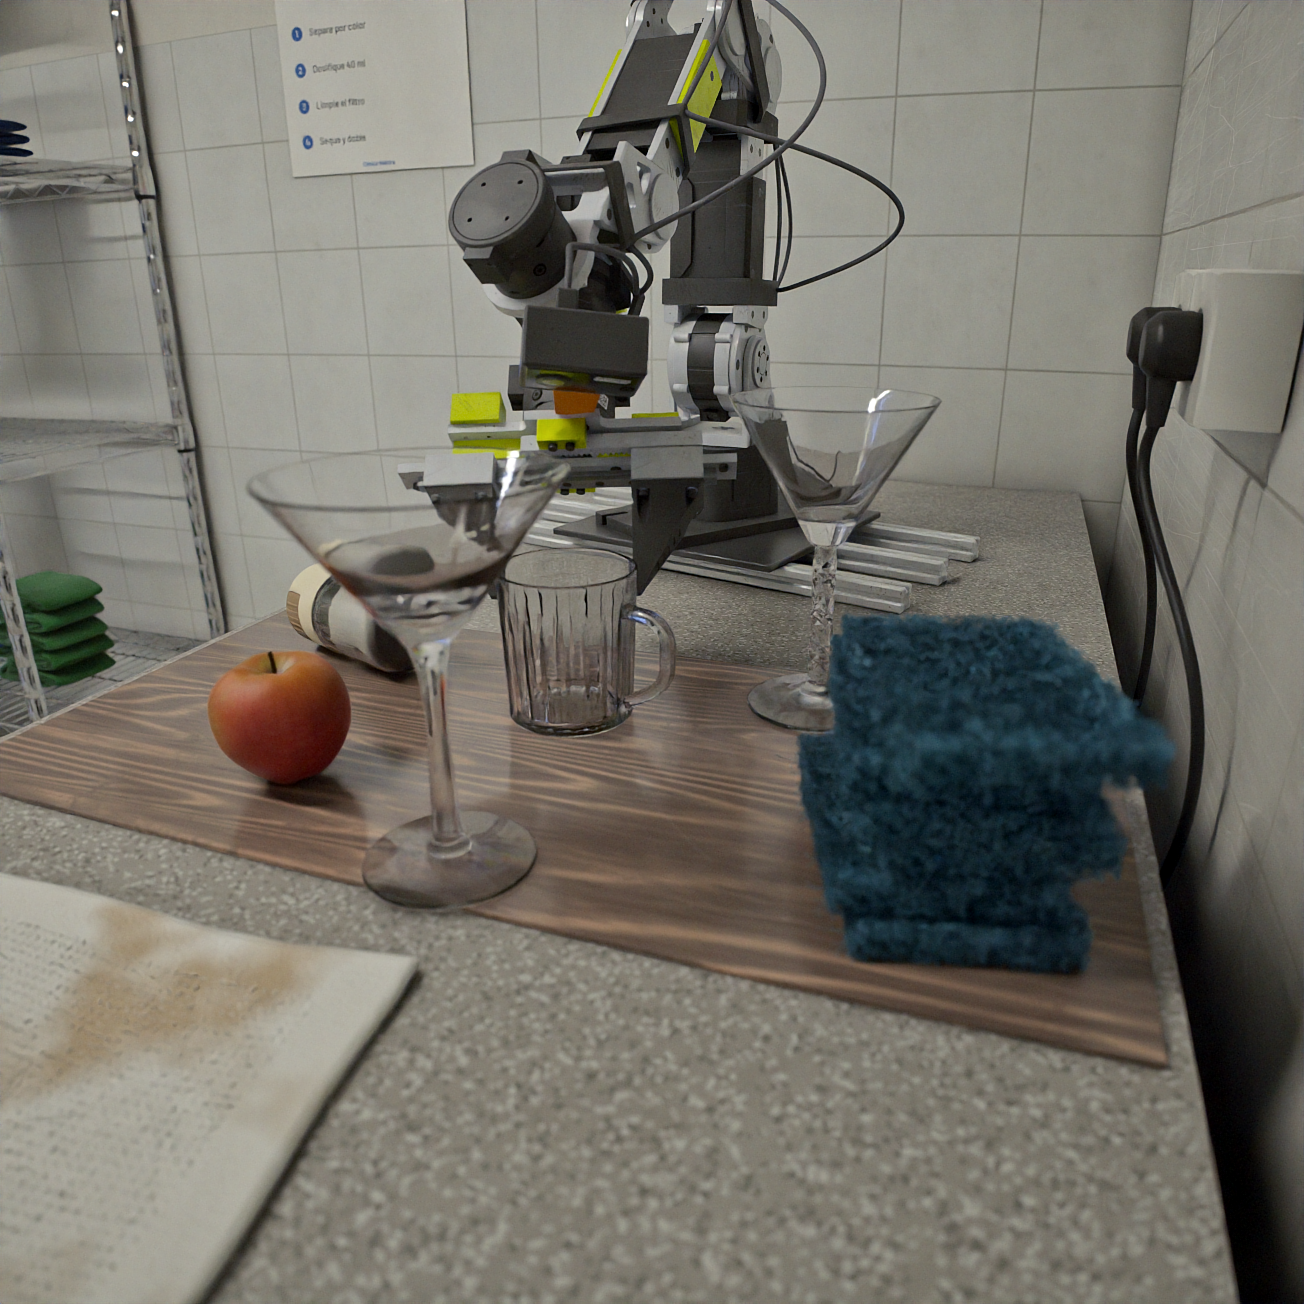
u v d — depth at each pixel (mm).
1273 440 505
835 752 447
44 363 1662
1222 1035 459
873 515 935
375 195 1338
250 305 1472
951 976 355
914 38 1050
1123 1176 276
